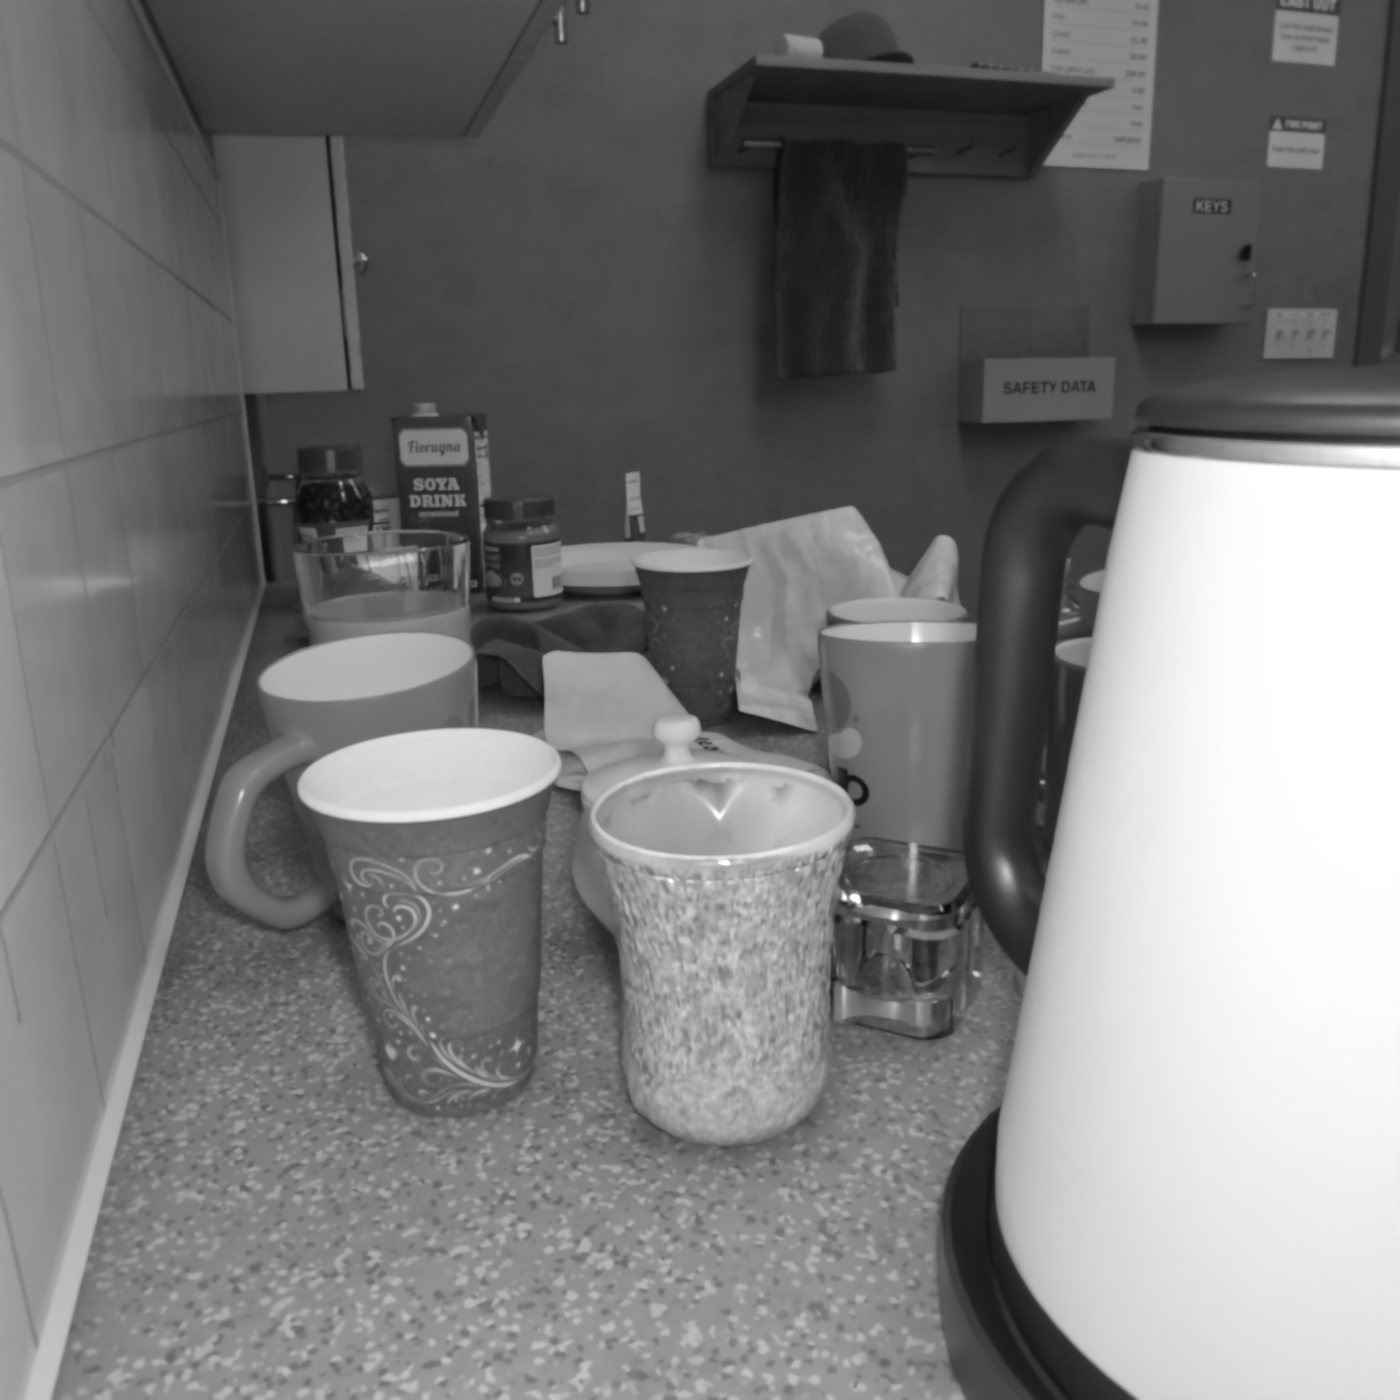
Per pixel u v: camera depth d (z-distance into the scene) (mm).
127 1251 313
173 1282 302
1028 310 2525
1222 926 202
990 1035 408
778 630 862
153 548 584
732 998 330
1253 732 195
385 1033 363
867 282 2313
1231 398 200
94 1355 278
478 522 1272
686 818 385
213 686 782
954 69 2077
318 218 1410
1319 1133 193
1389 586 178
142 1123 369
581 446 2319
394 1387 268
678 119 2218
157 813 518
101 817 405
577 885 465
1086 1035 232
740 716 800
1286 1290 199
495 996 358
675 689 767
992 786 348
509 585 1167
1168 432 217
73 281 447
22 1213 274
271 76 1046
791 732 761
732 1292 295
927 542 2596
